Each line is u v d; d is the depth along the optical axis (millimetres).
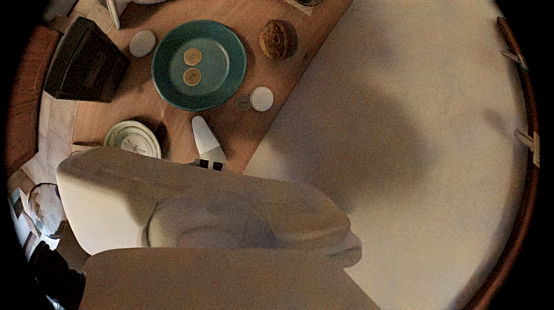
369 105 151
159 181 70
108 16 317
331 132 182
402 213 89
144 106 161
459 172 58
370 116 146
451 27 58
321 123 200
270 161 252
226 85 194
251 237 66
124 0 61
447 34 67
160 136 186
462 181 54
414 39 113
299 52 235
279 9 188
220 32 156
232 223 61
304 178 185
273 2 179
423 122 96
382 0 174
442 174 71
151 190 63
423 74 102
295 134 232
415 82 110
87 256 411
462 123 62
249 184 108
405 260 68
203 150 203
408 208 86
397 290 58
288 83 249
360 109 160
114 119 141
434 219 64
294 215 83
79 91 52
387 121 128
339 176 151
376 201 111
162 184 70
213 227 57
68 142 426
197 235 54
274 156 249
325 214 93
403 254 72
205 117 209
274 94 245
